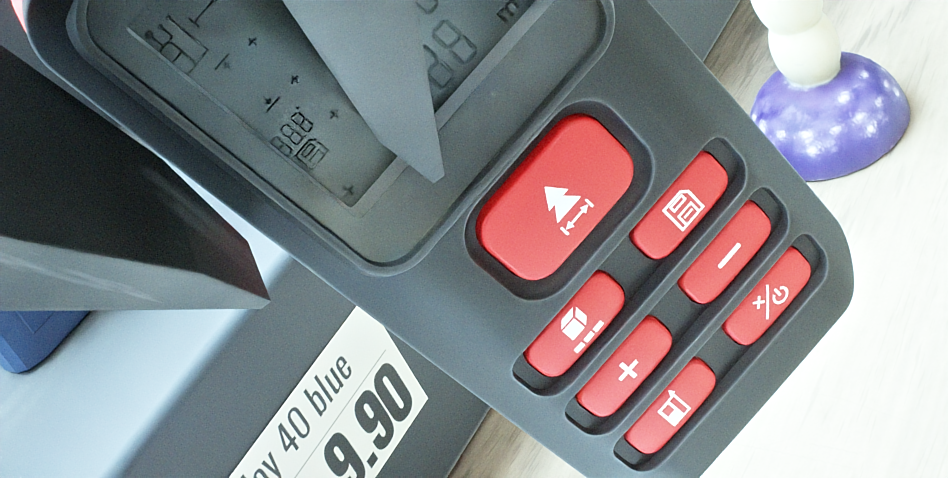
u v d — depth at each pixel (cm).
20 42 30.6
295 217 14.3
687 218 16.6
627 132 15.8
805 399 25.4
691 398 17.8
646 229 16.4
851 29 35.5
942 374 24.3
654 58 15.5
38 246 10.6
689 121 16.0
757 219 17.1
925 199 28.5
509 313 16.0
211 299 13.3
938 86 31.7
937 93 31.5
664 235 16.6
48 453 22.3
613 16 14.9
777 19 29.7
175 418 22.0
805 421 25.0
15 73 12.4
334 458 25.1
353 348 25.6
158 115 13.4
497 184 15.4
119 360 23.8
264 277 24.0
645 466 18.1
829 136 30.2
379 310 15.7
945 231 27.4
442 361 16.4
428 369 27.5
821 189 30.5
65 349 25.1
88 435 22.2
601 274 16.5
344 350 25.4
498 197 15.4
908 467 22.9
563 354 16.7
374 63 11.1
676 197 16.4
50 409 23.5
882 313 26.4
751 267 17.4
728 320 17.6
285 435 24.1
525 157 15.4
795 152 30.6
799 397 25.6
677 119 15.8
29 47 30.8
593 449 17.6
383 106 11.9
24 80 12.4
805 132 30.4
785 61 30.4
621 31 15.2
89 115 13.1
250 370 23.4
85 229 11.4
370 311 15.8
